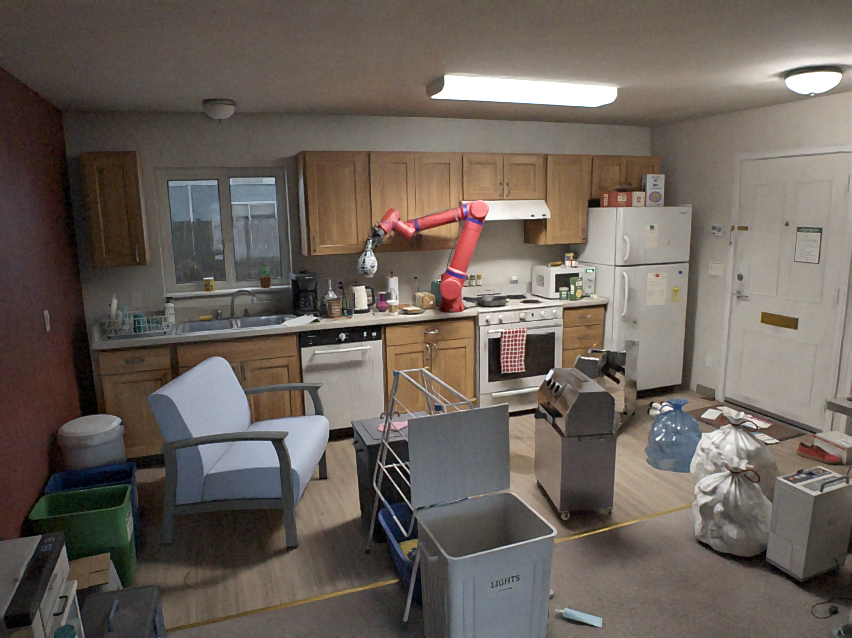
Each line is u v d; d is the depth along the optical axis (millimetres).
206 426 3067
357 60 2897
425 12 2204
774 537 2622
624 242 4739
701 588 2551
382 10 2169
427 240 4605
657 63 3040
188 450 2930
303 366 4154
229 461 3056
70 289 3777
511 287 5230
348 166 4292
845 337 3931
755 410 4693
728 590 2526
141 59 2708
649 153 5571
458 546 2328
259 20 2233
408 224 4309
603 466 3108
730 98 4039
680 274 4998
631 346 4485
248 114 4300
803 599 2433
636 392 4743
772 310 4473
